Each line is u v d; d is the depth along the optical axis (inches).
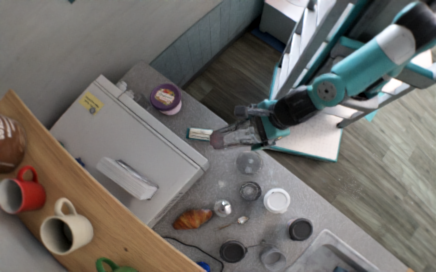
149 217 31.95
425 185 77.45
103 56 40.91
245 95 82.91
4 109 23.83
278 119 25.38
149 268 21.27
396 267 39.96
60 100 39.57
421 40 15.63
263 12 76.09
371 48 18.31
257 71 84.25
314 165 79.17
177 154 33.24
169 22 48.68
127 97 34.61
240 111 24.59
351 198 77.31
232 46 85.81
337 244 41.06
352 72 19.34
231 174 43.36
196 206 42.53
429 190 77.11
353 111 65.97
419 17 15.04
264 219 42.10
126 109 34.26
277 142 74.76
